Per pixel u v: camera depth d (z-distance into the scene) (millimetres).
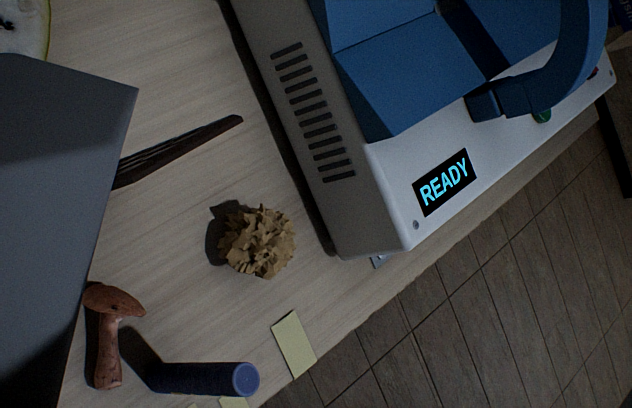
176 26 529
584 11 513
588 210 2689
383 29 546
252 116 561
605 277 2707
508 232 2338
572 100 718
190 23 537
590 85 748
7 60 61
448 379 2061
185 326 499
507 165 627
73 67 473
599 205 2750
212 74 543
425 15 582
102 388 445
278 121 577
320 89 528
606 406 2604
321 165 555
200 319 508
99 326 447
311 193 587
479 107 594
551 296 2449
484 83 624
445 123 581
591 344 2581
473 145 600
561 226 2549
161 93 513
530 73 583
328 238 592
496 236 2293
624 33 3153
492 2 640
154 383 467
